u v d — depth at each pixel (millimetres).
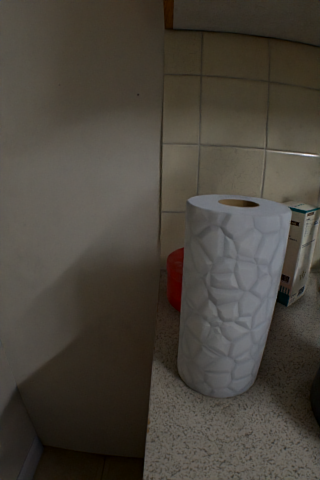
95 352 761
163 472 207
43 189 609
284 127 536
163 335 413
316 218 461
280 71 496
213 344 272
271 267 243
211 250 245
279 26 412
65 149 578
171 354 372
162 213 610
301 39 450
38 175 598
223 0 349
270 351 371
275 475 196
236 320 256
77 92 536
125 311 708
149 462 217
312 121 527
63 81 528
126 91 534
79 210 623
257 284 244
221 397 293
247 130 543
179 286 461
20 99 541
